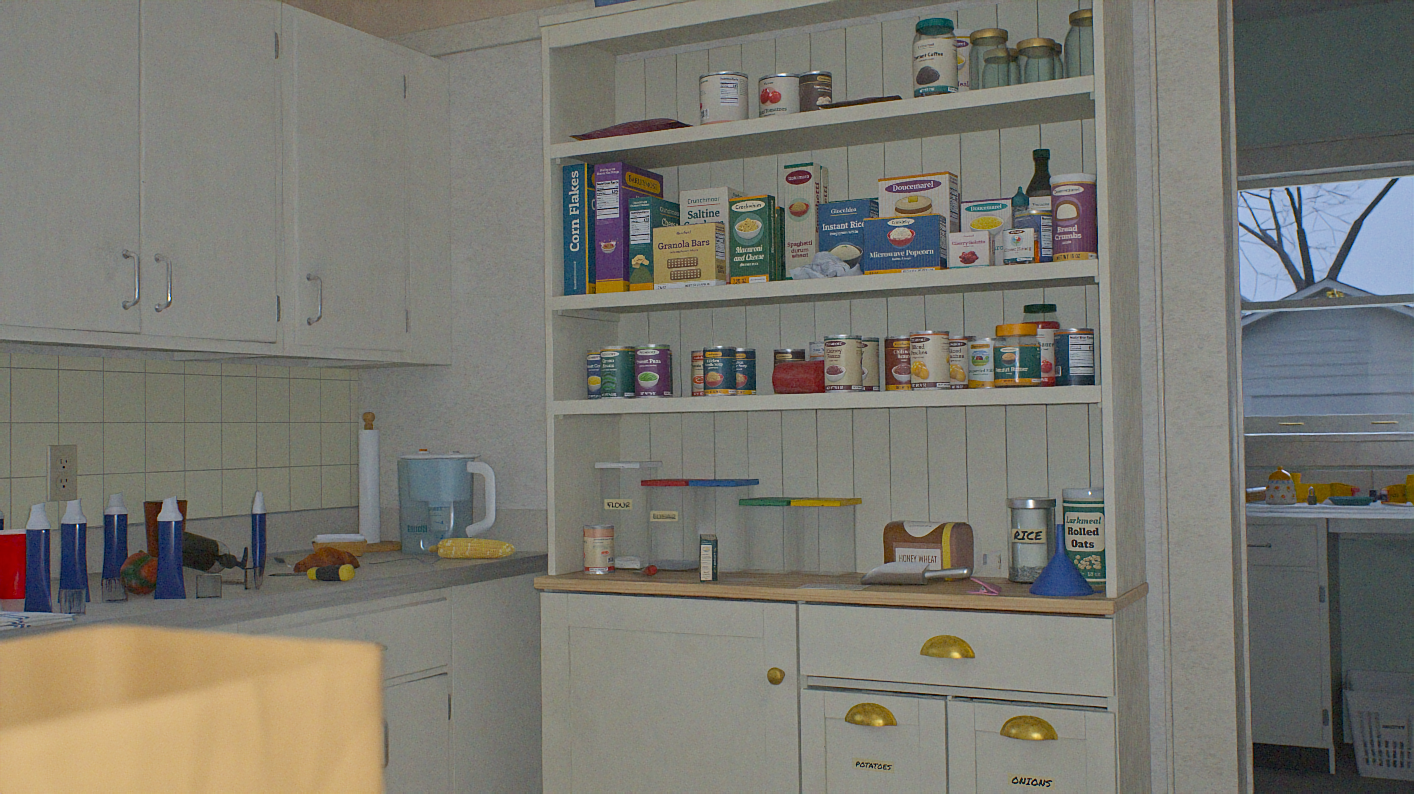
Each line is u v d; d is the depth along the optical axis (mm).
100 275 2583
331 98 3139
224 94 2861
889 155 2983
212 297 2818
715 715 2813
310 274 3061
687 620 2838
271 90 2977
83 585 2438
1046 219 2664
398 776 2840
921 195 2814
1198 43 2691
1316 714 4741
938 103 2650
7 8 2429
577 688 2964
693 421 3187
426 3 3579
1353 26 5290
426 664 2927
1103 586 2664
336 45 3158
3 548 2500
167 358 3119
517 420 3426
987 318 2878
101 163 2592
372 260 3246
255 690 554
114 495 2725
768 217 2840
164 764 509
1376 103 5249
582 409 3001
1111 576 2488
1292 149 5362
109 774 489
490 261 3472
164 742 509
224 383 3254
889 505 2968
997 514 2861
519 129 3439
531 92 3425
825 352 2767
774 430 3094
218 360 3249
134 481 3023
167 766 510
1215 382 2665
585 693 2955
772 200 2857
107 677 709
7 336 2425
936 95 2652
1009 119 2784
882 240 2729
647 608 2881
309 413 3496
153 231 2693
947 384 2670
